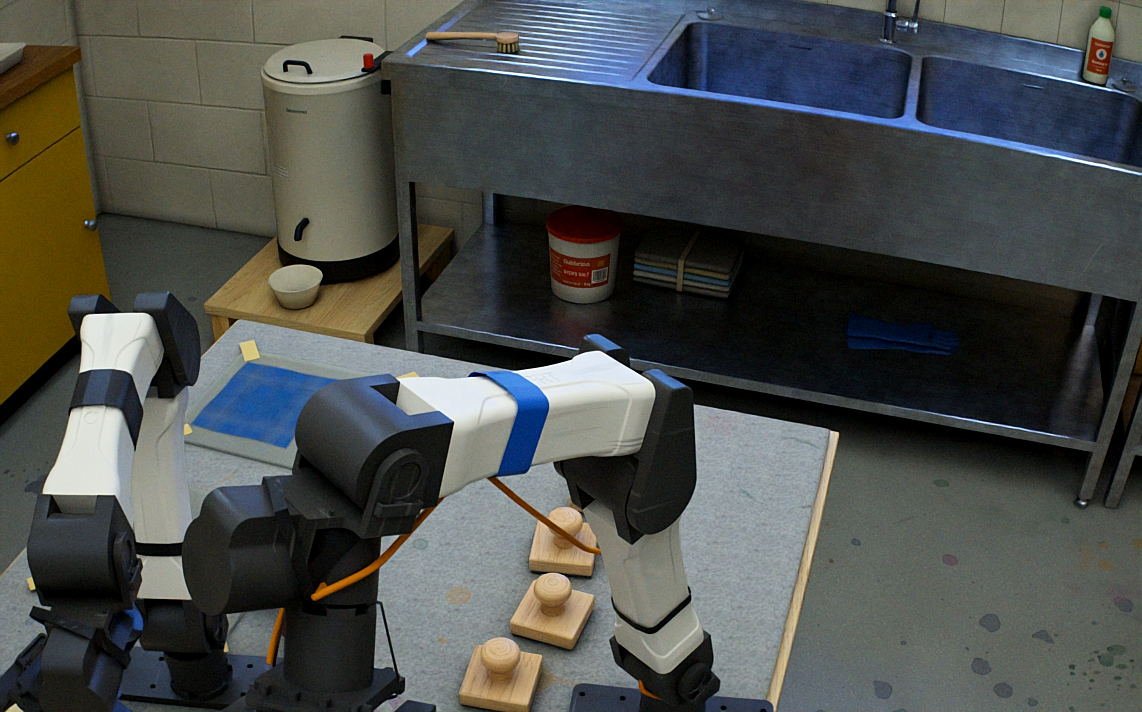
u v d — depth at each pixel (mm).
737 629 1261
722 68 3004
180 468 1053
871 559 2635
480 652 1194
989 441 3007
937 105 2886
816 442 1540
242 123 3635
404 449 672
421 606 1279
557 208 3485
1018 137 2860
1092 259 2427
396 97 2727
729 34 2953
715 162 2575
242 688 1151
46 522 810
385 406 691
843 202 2537
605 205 2708
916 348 2995
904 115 2463
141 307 941
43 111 2794
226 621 1130
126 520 854
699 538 1383
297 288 3259
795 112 2454
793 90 2979
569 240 3026
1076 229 2404
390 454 668
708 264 3141
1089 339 3062
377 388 716
